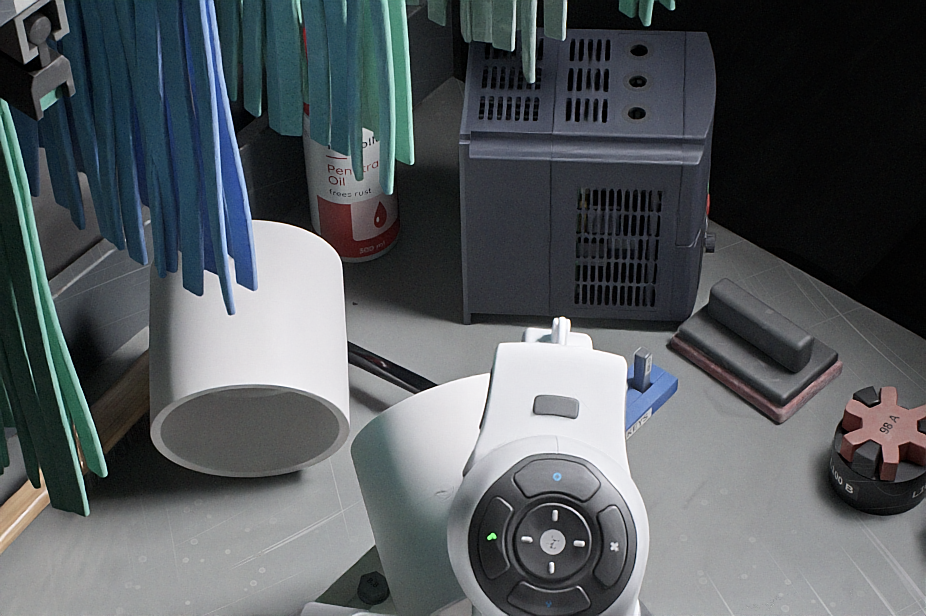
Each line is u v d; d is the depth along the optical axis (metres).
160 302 1.435
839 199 2.576
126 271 1.525
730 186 2.320
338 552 1.445
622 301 1.534
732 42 2.150
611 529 0.910
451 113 1.696
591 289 1.575
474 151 1.439
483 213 1.474
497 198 1.462
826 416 1.490
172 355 1.406
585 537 0.910
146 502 1.480
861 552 1.420
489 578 0.914
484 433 1.053
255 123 1.570
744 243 1.593
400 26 1.164
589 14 1.908
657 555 1.428
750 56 2.197
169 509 1.475
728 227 2.371
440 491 1.225
